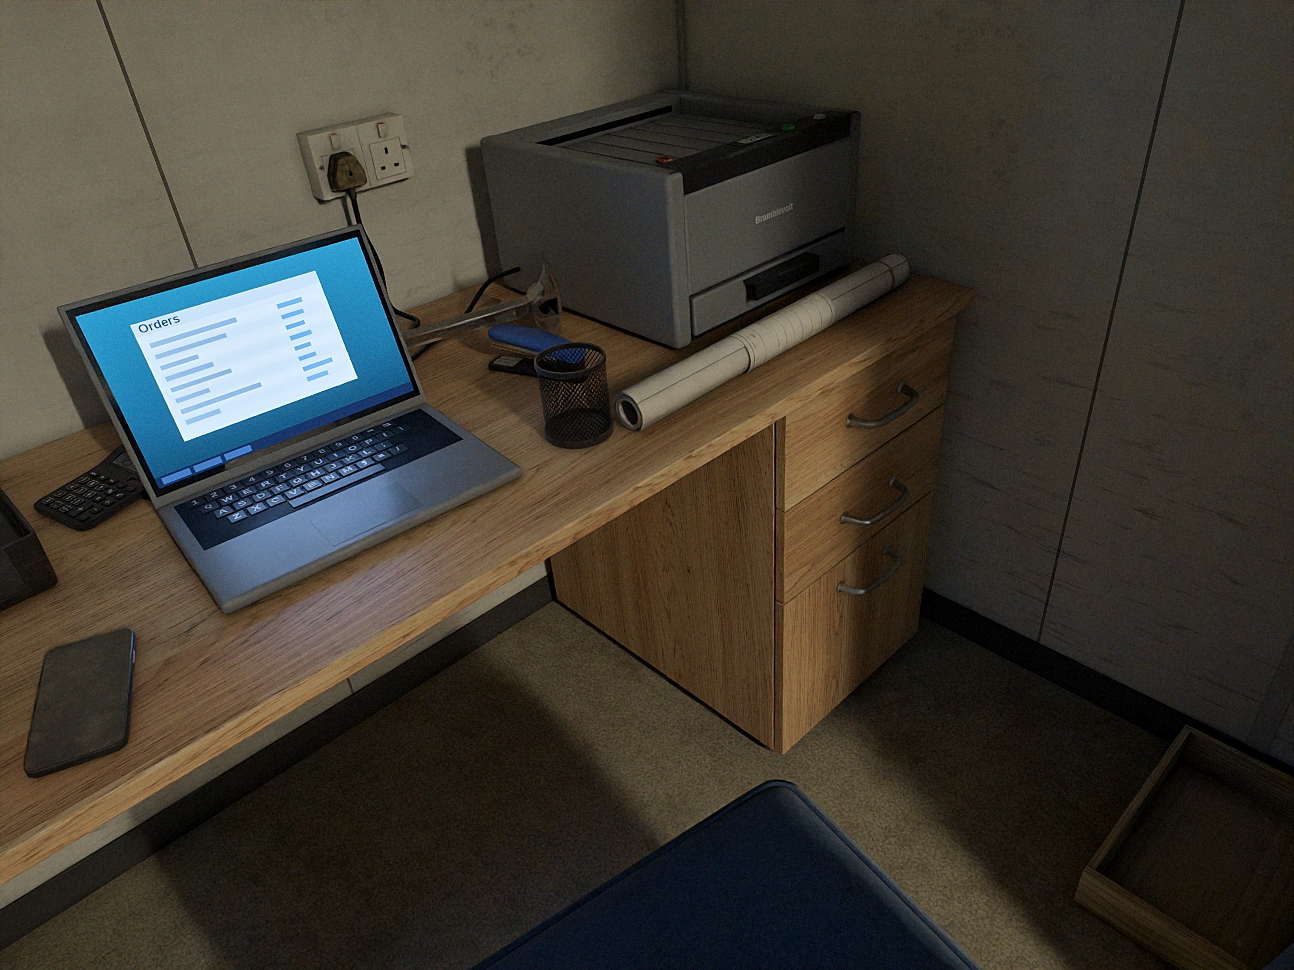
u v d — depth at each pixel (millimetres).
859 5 1360
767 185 1224
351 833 1494
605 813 1489
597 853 1429
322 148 1232
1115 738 1537
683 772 1546
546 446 1052
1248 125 1071
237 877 1442
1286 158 1058
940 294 1333
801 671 1454
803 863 883
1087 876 1258
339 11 1217
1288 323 1130
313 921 1369
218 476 1004
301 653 788
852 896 848
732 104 1440
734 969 804
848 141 1311
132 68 1079
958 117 1324
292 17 1179
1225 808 1402
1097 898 1263
